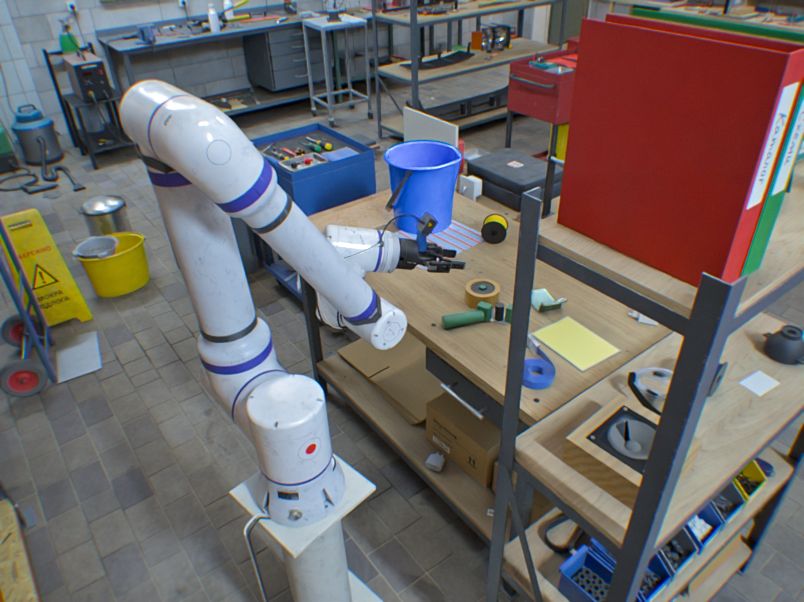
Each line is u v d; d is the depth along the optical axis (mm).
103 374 2924
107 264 3353
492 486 2059
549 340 1691
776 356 1480
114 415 2696
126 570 2072
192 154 906
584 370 1585
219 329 1236
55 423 2659
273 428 1174
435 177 2084
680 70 748
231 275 1187
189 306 3385
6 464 2471
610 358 1626
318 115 6136
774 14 5514
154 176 1047
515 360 1143
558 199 2437
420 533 2168
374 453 2480
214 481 2379
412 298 1884
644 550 1046
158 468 2439
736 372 1463
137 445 2544
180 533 2189
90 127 5407
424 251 1464
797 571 2003
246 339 1276
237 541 2158
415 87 4856
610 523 1130
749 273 864
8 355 3063
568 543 1542
